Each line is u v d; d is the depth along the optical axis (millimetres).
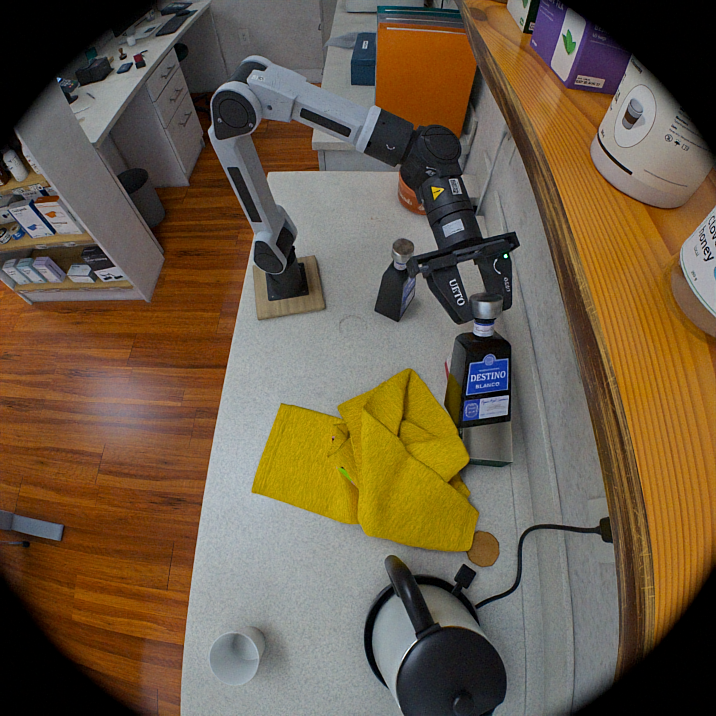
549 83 293
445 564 569
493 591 549
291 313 770
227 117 412
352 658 511
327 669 505
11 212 1296
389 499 574
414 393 691
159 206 2079
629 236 210
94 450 1542
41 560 1328
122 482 1483
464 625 367
